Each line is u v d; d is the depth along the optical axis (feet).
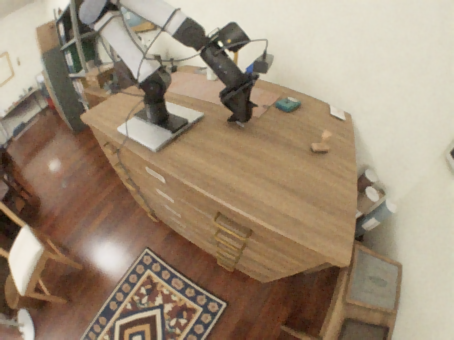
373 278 1.544
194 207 1.546
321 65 1.956
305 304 2.795
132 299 2.508
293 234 0.926
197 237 2.468
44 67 2.732
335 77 1.970
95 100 3.144
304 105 2.062
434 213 1.432
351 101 2.078
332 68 1.899
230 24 0.861
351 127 1.880
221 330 2.414
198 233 2.212
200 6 1.937
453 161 1.115
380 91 1.694
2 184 1.817
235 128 1.524
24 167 4.043
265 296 2.911
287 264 1.417
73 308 1.936
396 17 0.810
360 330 1.141
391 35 1.048
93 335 1.708
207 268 3.199
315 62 1.970
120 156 1.784
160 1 0.627
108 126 1.456
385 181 2.556
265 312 2.697
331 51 1.725
